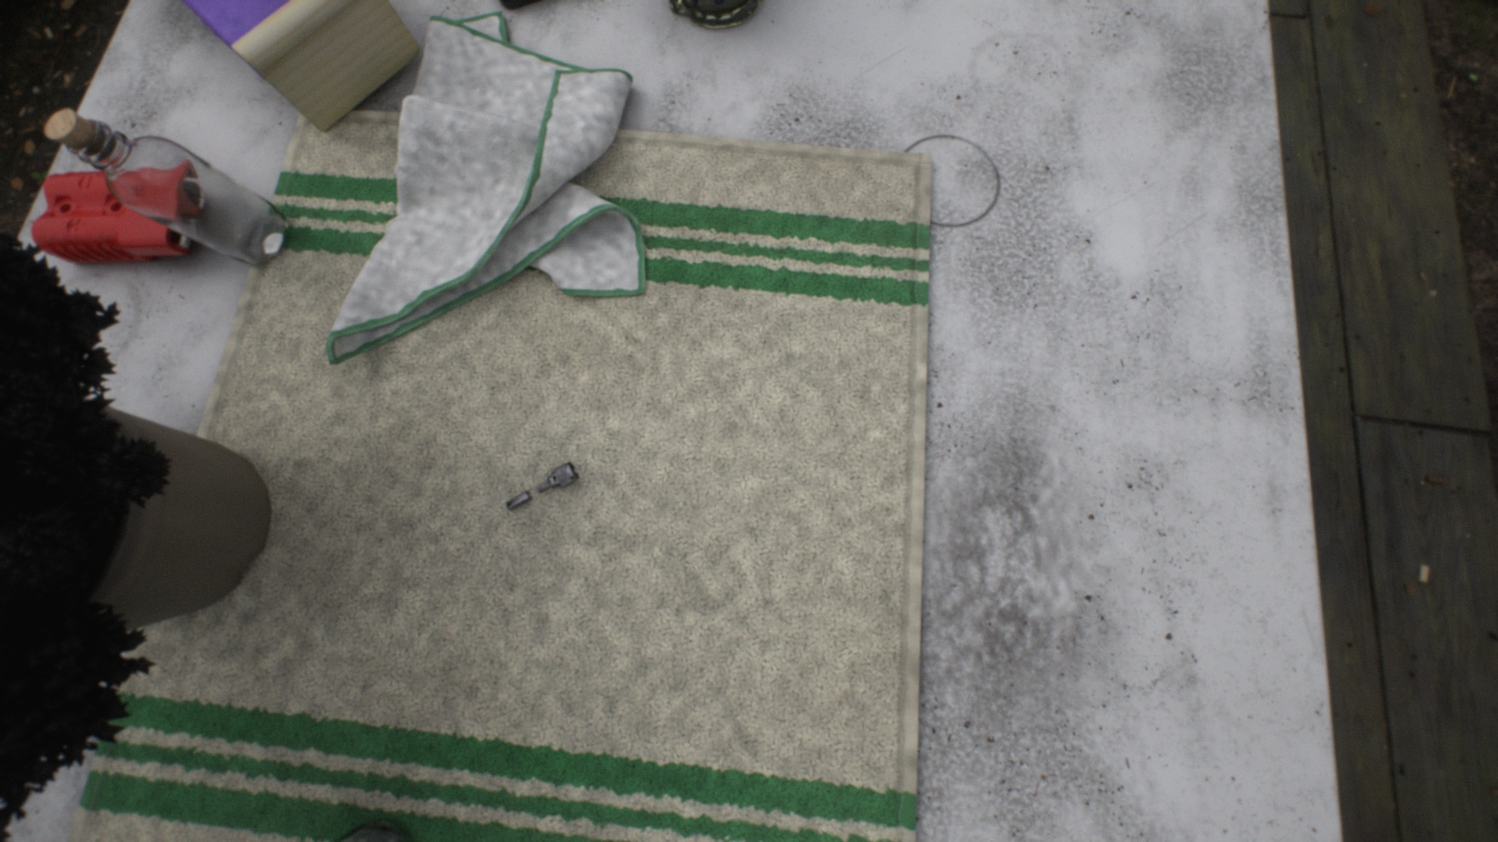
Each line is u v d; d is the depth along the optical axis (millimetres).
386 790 286
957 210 360
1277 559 308
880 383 329
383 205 363
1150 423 326
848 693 292
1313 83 1227
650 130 378
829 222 354
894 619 300
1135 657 298
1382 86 1223
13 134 1263
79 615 210
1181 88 377
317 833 282
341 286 351
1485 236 1140
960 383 334
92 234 341
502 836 280
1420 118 1202
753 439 324
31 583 140
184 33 404
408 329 340
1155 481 318
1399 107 1210
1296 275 1127
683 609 303
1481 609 980
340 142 375
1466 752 930
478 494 319
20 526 150
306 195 366
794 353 335
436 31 382
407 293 335
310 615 306
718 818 280
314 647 302
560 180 335
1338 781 924
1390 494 1027
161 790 288
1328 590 991
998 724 292
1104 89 378
